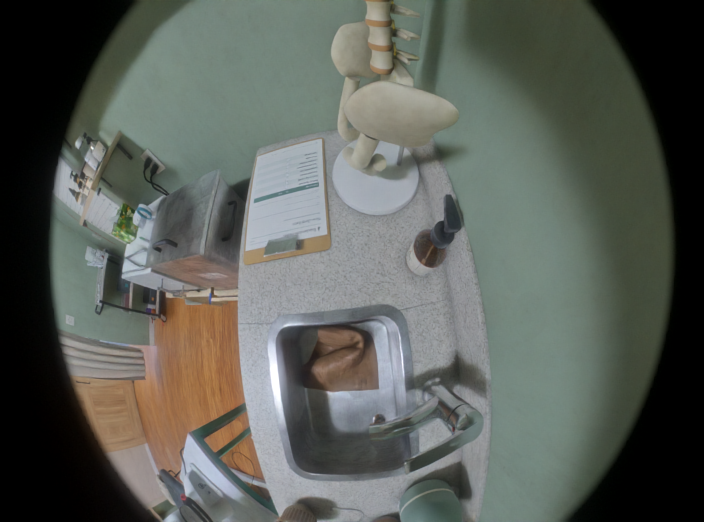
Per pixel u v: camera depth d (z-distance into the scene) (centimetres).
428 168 38.4
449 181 31.5
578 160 7.0
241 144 45.8
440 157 33.2
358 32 22.8
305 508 18.2
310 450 30.9
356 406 39.7
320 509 19.7
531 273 14.9
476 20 11.5
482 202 23.3
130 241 37.9
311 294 35.9
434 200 38.0
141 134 22.6
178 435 73.3
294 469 23.7
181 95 23.2
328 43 27.2
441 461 23.9
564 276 10.2
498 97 14.7
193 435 25.5
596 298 6.1
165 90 18.9
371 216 40.6
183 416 83.5
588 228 7.1
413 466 12.1
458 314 31.3
